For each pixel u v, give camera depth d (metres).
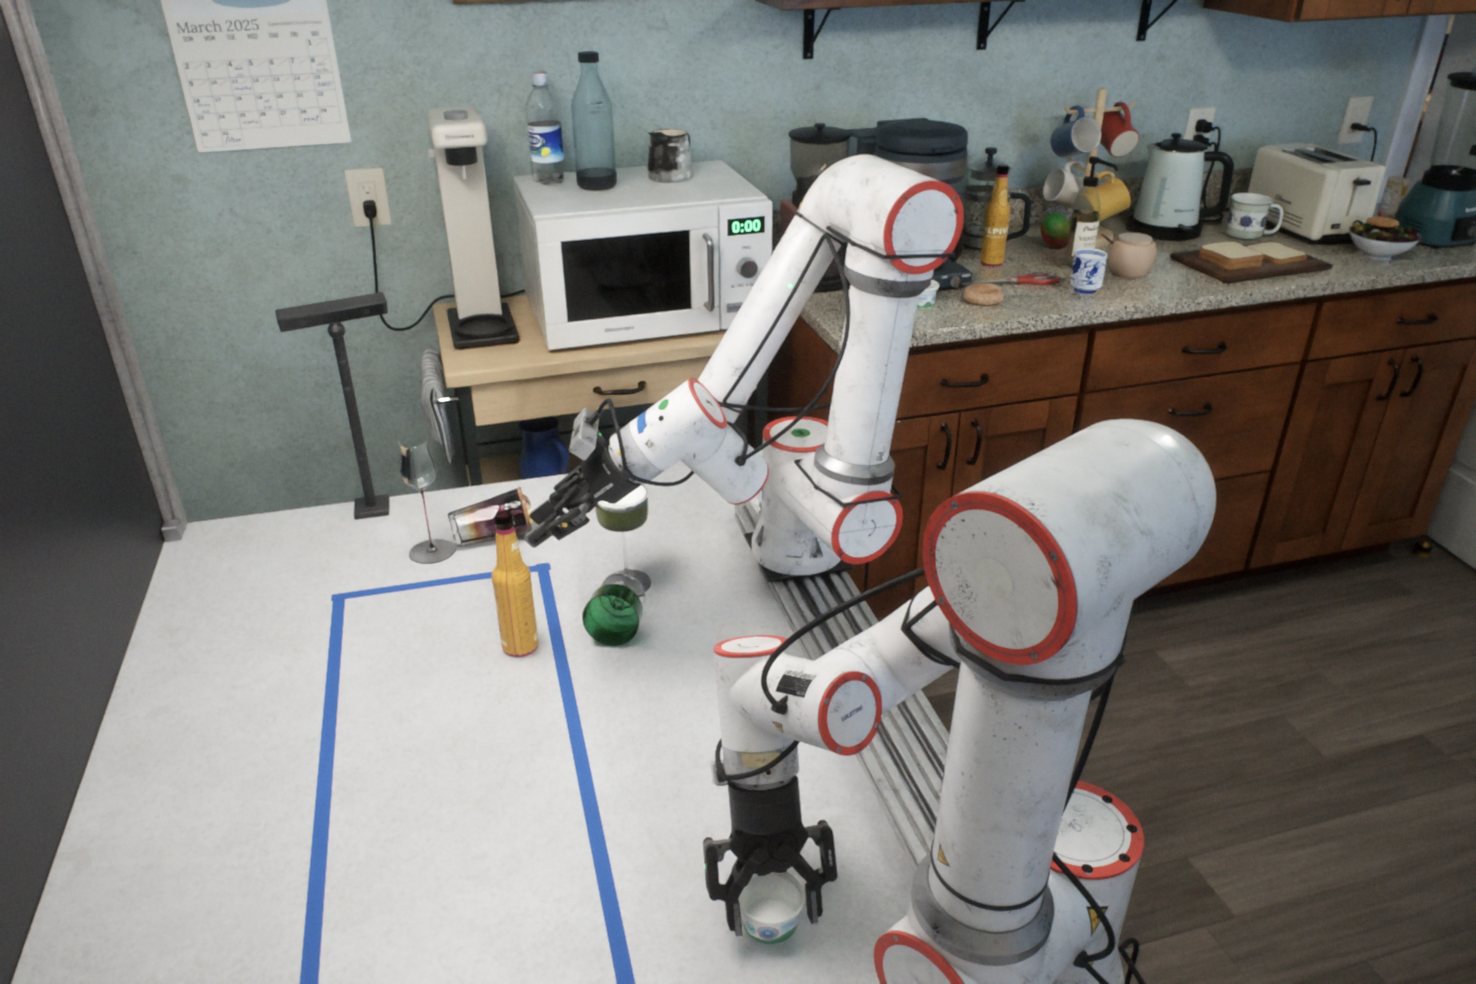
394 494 2.733
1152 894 2.123
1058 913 0.924
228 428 2.532
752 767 1.105
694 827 1.311
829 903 1.214
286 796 1.358
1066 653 0.690
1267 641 2.805
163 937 1.181
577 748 1.428
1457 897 2.112
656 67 2.417
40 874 1.236
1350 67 2.931
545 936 1.179
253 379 2.494
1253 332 2.499
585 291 2.197
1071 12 2.631
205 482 2.579
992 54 2.625
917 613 1.008
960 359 2.303
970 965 0.858
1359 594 2.982
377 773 1.391
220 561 1.817
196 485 2.576
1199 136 2.876
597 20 2.335
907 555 2.536
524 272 2.465
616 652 1.602
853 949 1.163
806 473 1.570
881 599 2.579
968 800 0.798
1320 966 1.983
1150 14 2.692
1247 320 2.477
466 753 1.422
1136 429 0.734
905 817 1.282
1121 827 0.984
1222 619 2.888
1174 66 2.779
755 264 2.238
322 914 1.205
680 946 1.167
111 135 2.180
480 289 2.333
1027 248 2.687
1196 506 0.716
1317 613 2.908
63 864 1.268
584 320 2.219
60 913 1.208
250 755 1.421
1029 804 0.778
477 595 1.728
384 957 1.157
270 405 2.535
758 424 2.436
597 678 1.551
